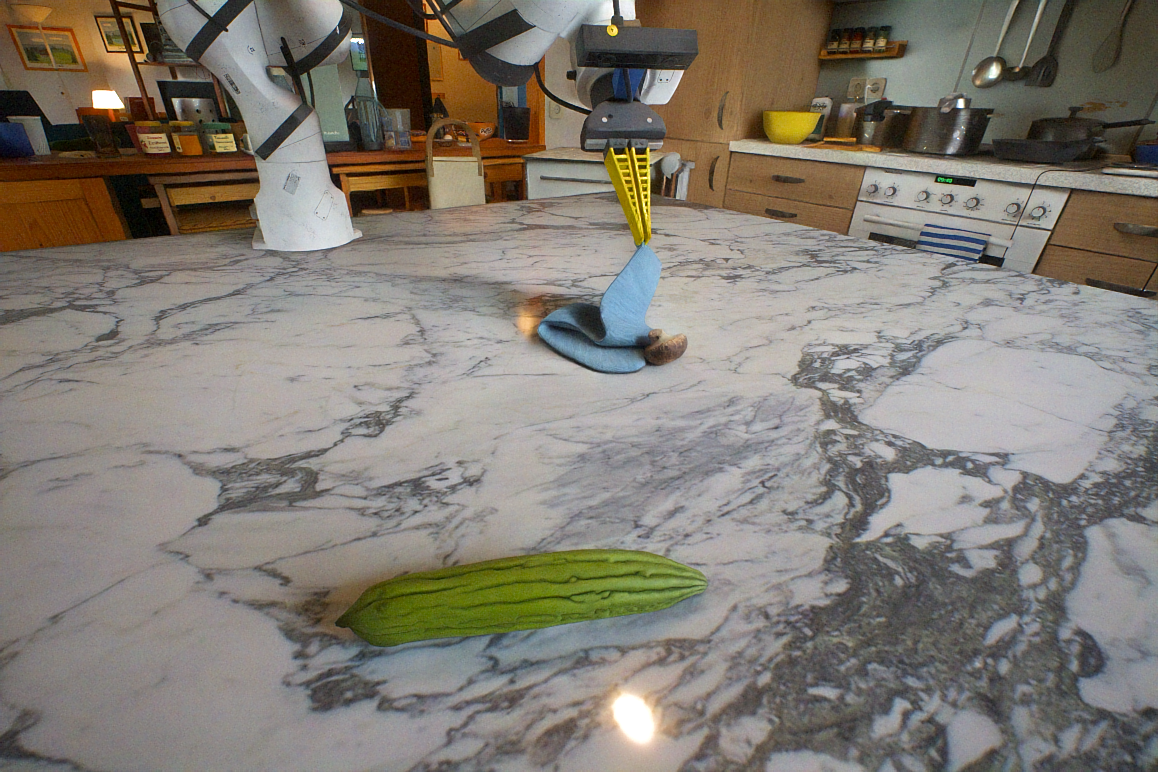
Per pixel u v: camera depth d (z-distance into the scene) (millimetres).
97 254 854
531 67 640
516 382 508
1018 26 1906
